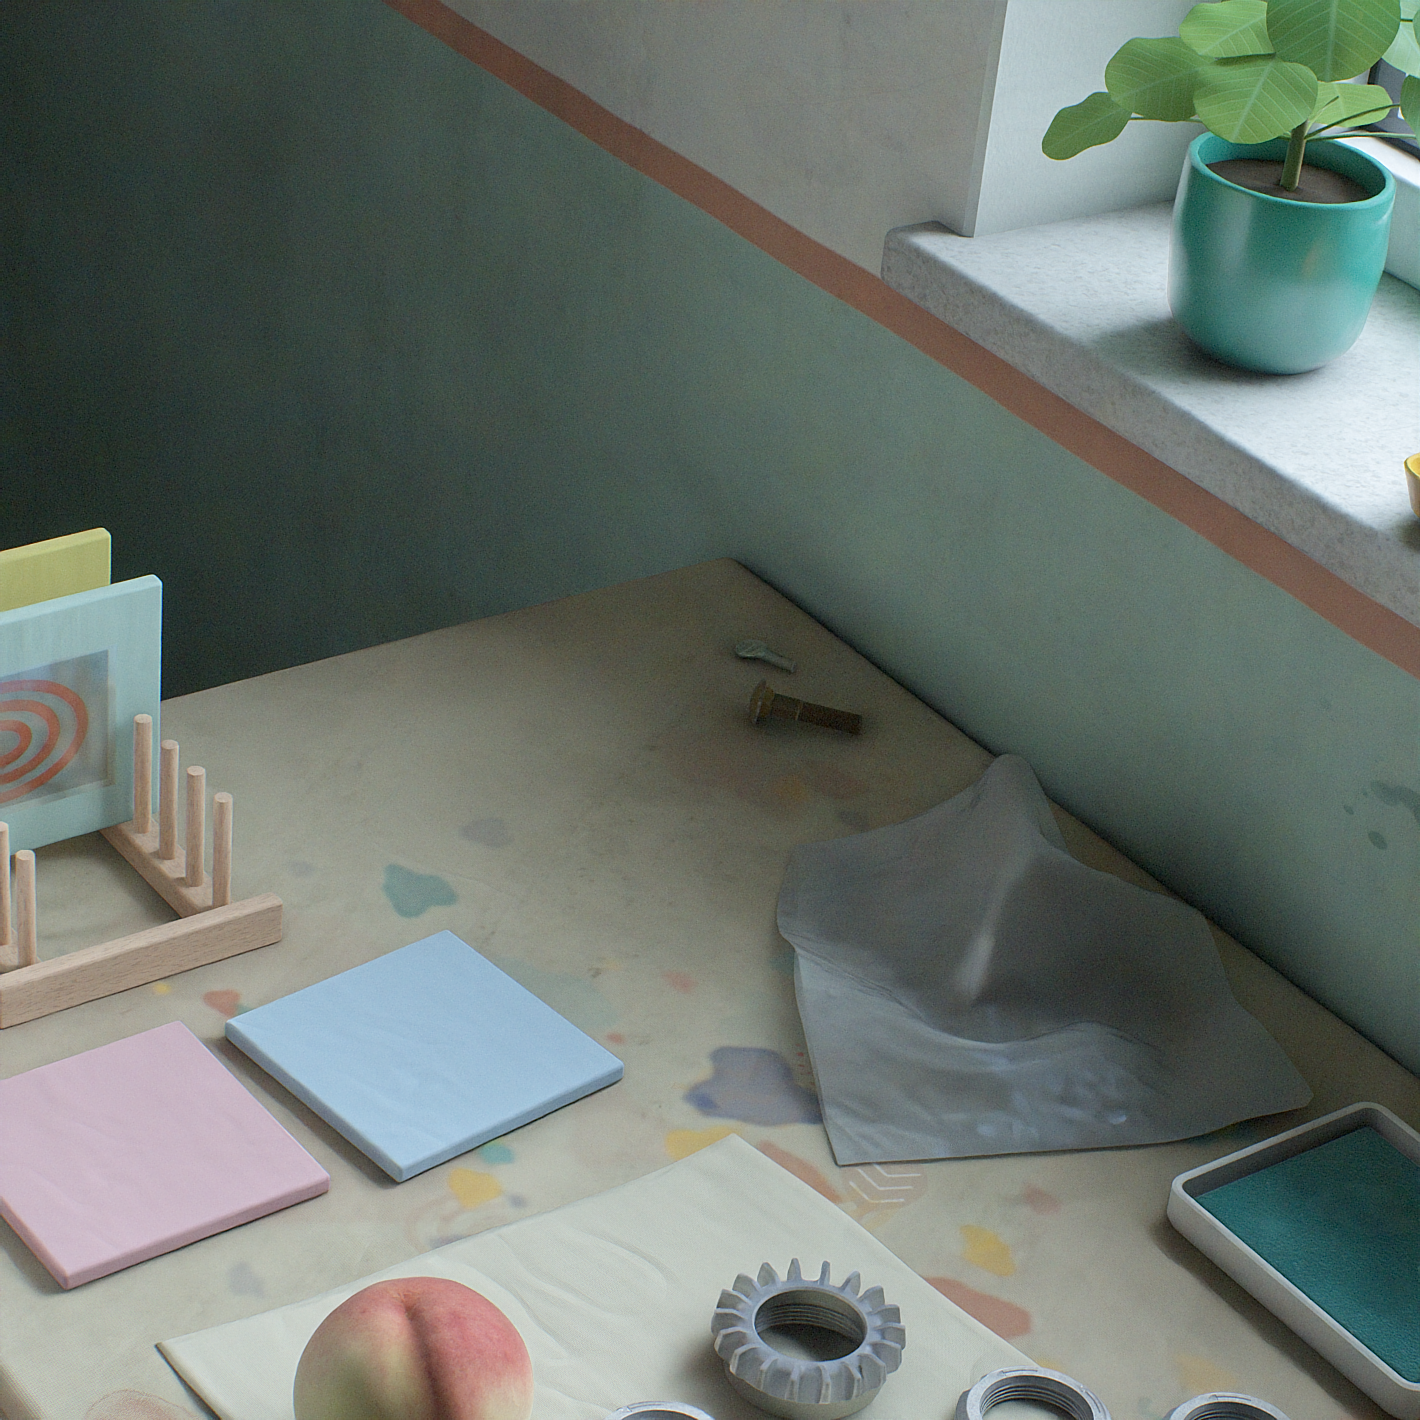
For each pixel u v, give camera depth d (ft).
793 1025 4.879
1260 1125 4.826
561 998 4.856
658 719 5.541
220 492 7.668
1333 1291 4.457
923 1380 4.266
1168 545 5.185
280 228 7.157
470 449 6.743
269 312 7.282
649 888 5.124
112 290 7.880
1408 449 4.942
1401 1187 4.669
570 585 6.565
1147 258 5.418
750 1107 4.701
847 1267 4.435
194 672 7.998
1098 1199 4.633
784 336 5.829
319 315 7.108
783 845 5.275
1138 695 5.323
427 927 4.958
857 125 5.535
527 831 5.209
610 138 6.102
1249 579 5.062
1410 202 5.418
